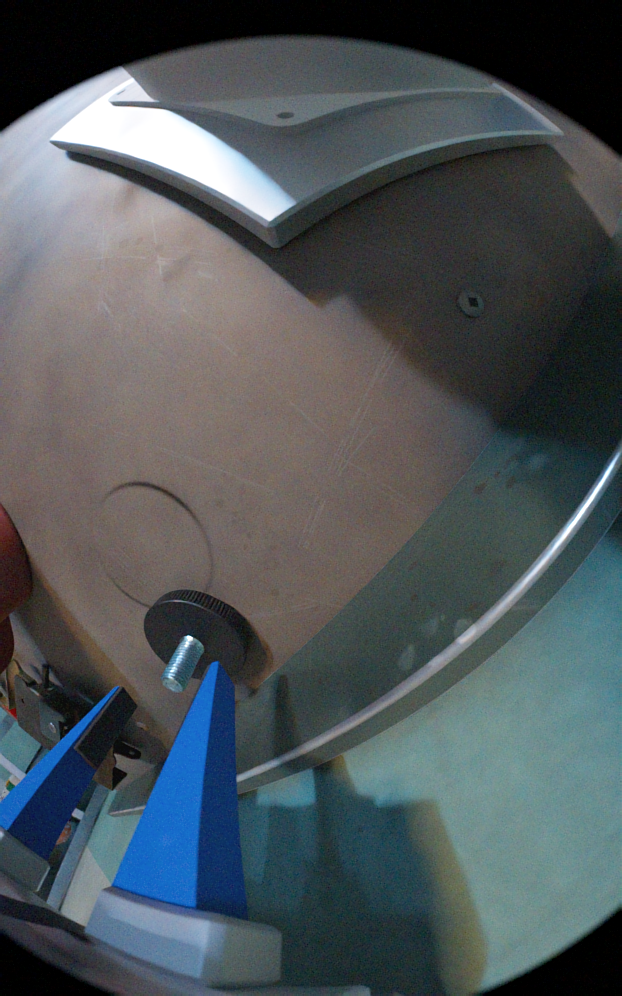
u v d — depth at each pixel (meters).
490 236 0.050
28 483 0.100
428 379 0.075
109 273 0.065
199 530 0.101
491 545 0.057
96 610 0.123
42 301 0.067
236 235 0.060
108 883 0.114
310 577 0.104
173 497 0.094
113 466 0.094
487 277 0.058
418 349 0.072
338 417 0.082
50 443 0.092
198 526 0.100
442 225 0.052
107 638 0.131
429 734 0.060
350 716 0.063
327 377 0.078
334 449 0.086
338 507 0.093
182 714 0.151
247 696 0.131
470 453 0.082
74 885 0.178
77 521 0.104
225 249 0.063
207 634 0.104
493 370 0.071
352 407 0.081
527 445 0.060
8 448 0.093
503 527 0.056
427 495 0.089
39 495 0.101
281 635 0.116
